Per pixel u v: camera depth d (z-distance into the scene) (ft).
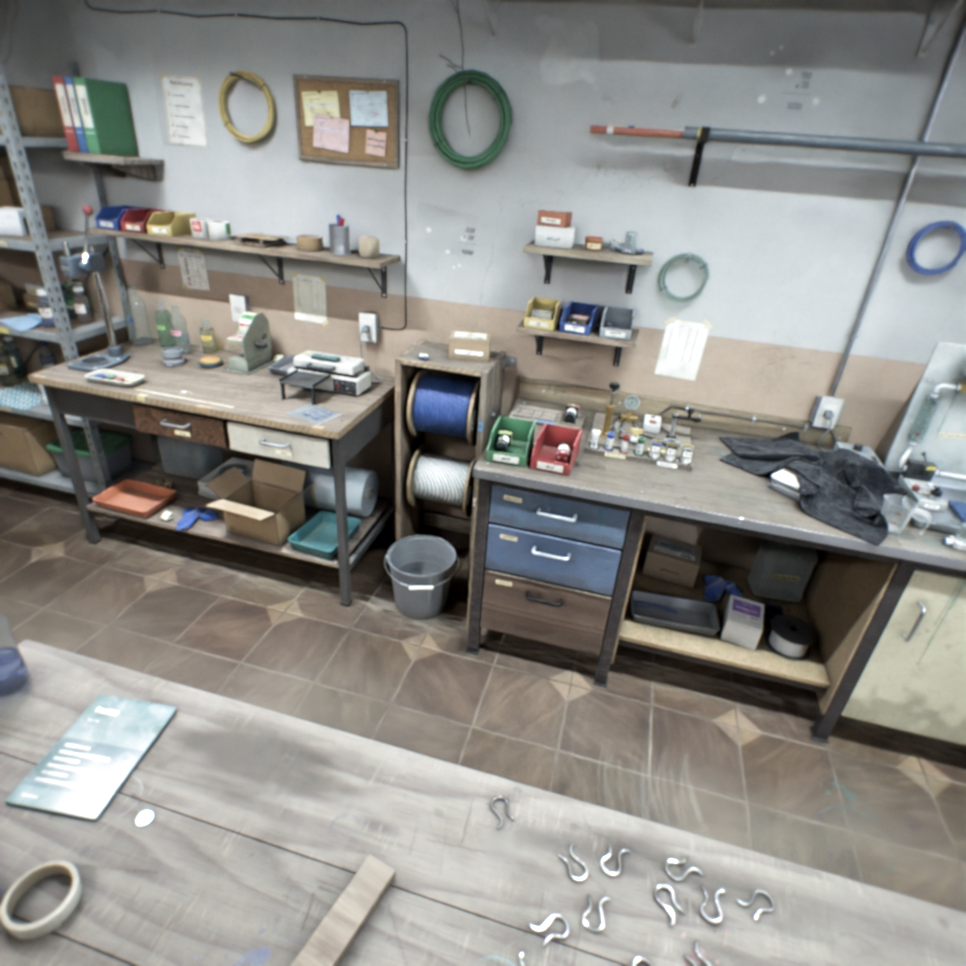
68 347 8.264
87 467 9.555
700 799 6.035
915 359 6.719
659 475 6.373
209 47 7.201
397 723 6.582
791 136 5.686
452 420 7.552
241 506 7.954
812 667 6.733
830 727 6.639
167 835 2.964
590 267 7.184
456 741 6.433
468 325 7.903
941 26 5.240
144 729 3.443
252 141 7.460
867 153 6.017
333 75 6.981
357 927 2.618
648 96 6.280
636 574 8.014
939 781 6.396
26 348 10.104
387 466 9.249
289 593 8.310
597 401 7.803
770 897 2.879
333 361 7.646
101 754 3.291
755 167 6.312
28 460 9.647
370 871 2.820
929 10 5.443
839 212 6.296
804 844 5.703
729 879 2.957
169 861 2.861
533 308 7.468
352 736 3.519
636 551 6.297
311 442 6.976
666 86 6.202
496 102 6.586
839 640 6.511
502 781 3.333
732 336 7.113
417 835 3.044
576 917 2.766
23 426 9.492
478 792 3.267
